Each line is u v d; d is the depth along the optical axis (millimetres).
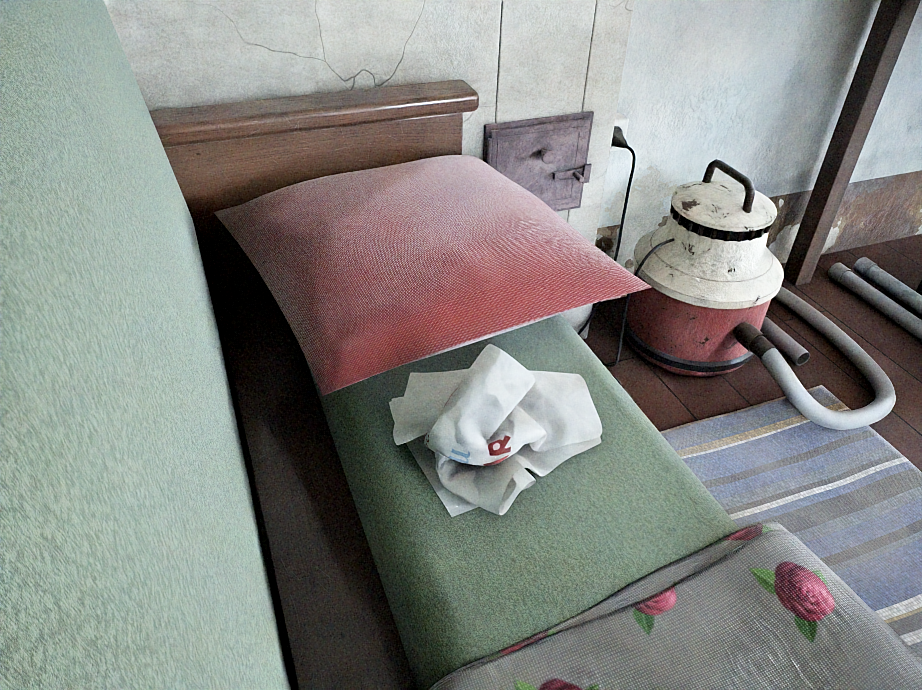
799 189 1669
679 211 1313
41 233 280
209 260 1038
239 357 984
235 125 923
